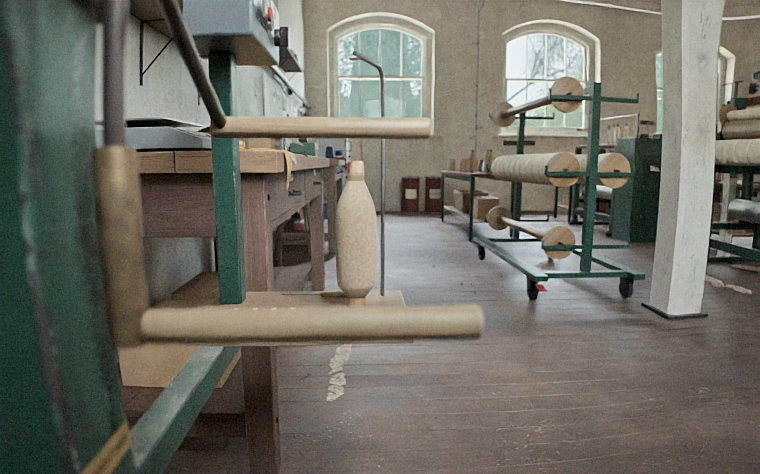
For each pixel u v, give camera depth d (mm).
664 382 1760
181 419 529
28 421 274
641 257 4216
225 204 826
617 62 7994
